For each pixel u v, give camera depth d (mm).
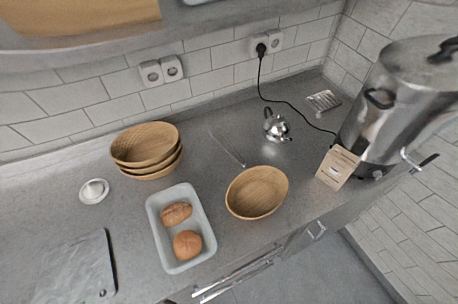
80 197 835
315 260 1565
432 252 1093
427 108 606
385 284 1446
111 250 743
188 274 702
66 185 880
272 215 808
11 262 738
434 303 1224
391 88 621
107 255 717
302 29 1013
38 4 421
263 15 549
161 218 771
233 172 910
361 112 739
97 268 696
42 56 426
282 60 1094
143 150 868
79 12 439
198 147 983
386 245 1307
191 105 1049
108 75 793
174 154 825
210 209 821
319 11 983
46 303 658
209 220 798
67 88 767
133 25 485
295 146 984
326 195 852
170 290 677
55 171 917
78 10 437
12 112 763
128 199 846
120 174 908
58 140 888
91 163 938
